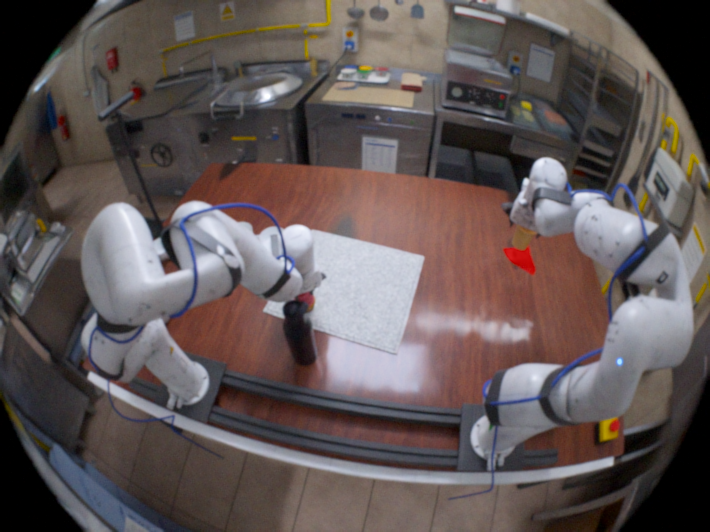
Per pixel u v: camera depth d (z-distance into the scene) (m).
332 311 1.015
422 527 1.184
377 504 1.278
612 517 0.731
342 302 1.035
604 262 0.350
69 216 2.730
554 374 0.377
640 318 0.233
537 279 1.091
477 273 1.111
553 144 1.751
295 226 0.720
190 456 1.387
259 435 0.756
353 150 2.050
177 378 0.693
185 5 1.886
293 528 1.189
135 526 0.729
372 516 1.237
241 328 0.978
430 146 2.652
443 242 1.206
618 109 1.652
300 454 0.745
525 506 1.180
